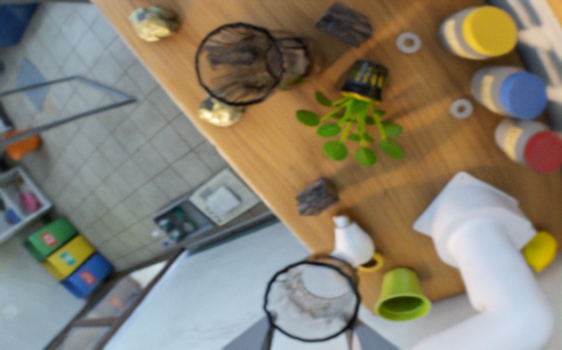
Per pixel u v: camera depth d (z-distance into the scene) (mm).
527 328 164
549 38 190
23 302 1687
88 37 1318
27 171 2073
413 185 404
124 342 1117
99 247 2252
